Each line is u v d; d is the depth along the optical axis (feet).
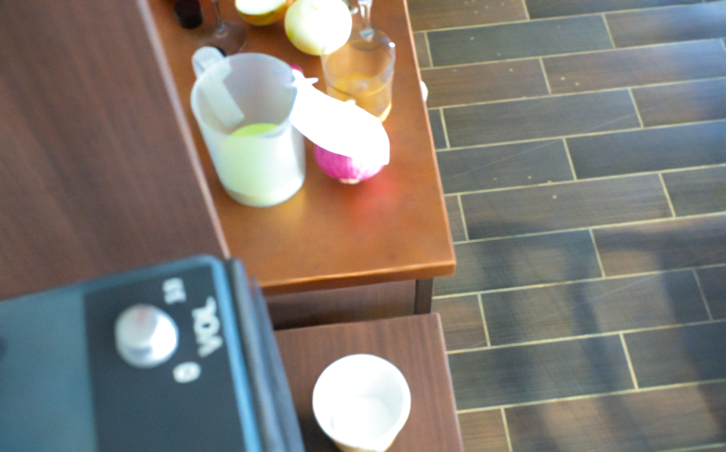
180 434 1.618
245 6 3.427
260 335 1.947
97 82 2.048
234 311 1.798
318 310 3.257
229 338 1.736
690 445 5.650
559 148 6.914
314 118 2.851
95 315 1.750
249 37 3.517
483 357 5.997
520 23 7.630
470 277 6.324
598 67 7.349
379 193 3.109
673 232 6.490
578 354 5.995
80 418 1.639
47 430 1.628
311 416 2.886
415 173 3.152
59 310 1.758
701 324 6.096
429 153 3.197
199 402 1.650
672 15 7.646
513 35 7.557
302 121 2.771
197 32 3.536
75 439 1.618
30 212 2.478
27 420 1.639
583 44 7.487
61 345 1.718
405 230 3.026
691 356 5.972
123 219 2.566
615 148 6.905
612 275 6.311
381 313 3.347
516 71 7.342
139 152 2.298
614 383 5.881
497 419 5.765
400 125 3.268
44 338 1.726
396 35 3.507
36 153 2.250
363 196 3.104
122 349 1.688
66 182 2.374
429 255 2.972
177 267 1.809
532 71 7.338
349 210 3.074
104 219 2.554
